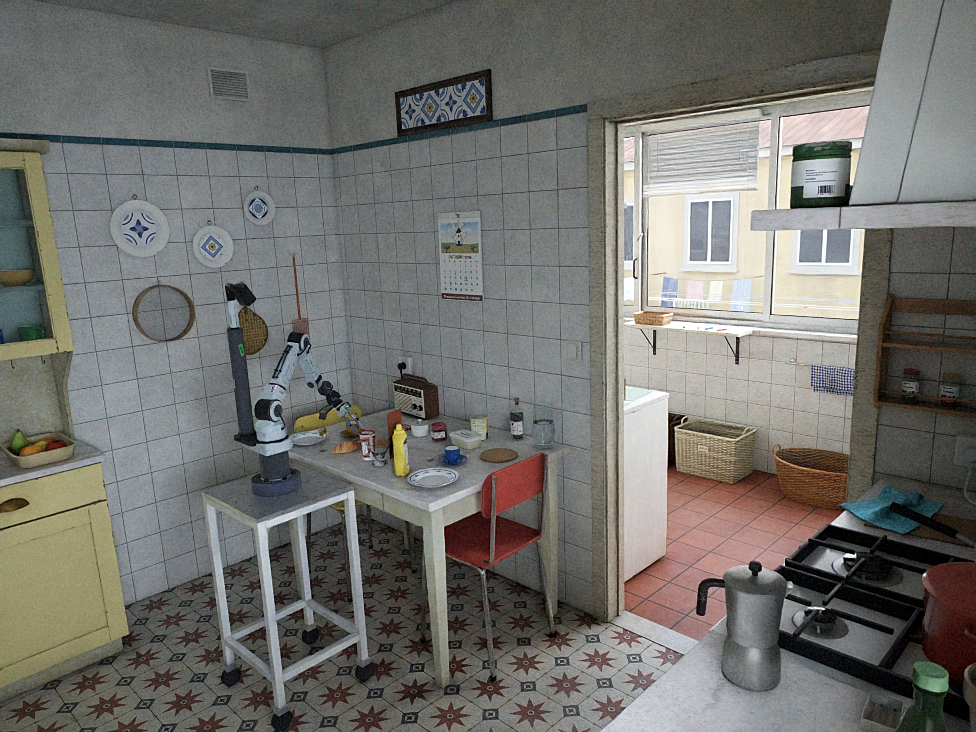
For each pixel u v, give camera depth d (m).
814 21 2.032
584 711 2.466
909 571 1.575
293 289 3.719
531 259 2.936
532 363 3.037
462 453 2.895
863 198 0.958
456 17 2.987
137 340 3.191
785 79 2.103
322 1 2.909
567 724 2.406
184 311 3.326
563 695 2.552
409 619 3.082
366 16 3.141
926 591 1.194
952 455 1.984
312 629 2.913
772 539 3.690
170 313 3.281
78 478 2.700
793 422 4.445
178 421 3.368
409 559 3.632
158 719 2.518
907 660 1.270
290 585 3.419
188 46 3.199
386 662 2.787
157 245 3.188
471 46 2.957
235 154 3.412
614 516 2.932
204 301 3.388
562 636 2.911
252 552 3.731
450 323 3.361
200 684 2.701
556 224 2.812
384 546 3.790
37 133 2.828
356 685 2.655
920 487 2.006
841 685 1.192
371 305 3.779
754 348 4.536
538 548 2.846
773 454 4.575
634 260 5.048
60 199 2.911
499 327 3.137
